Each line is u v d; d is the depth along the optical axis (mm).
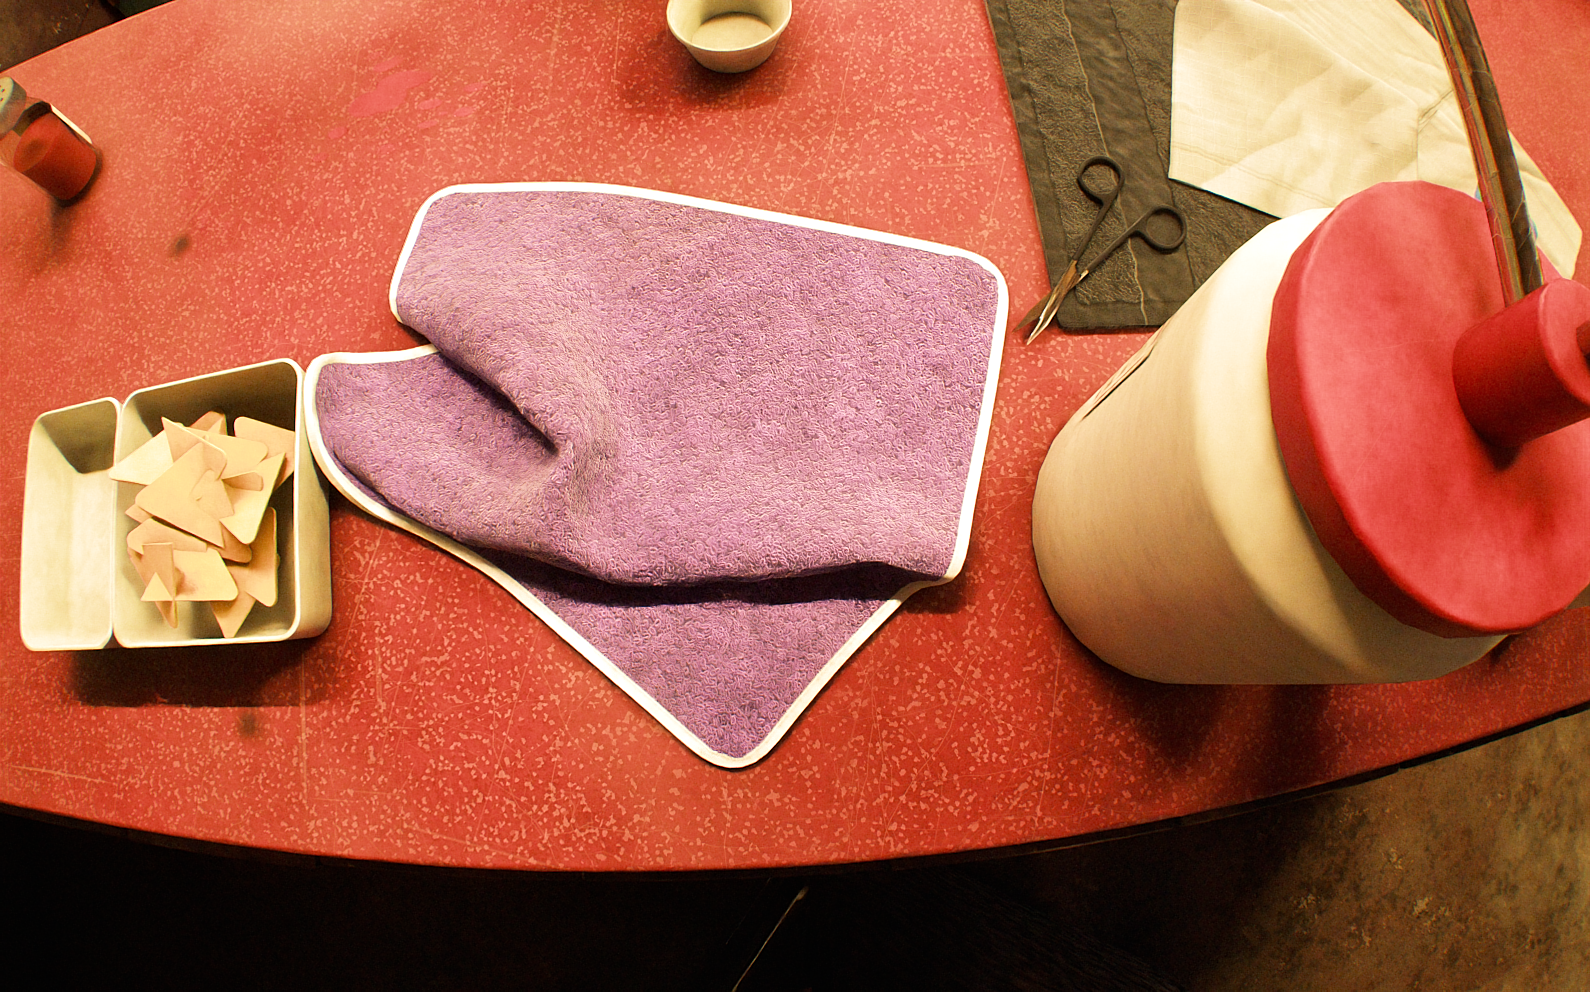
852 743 342
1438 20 148
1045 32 417
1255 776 334
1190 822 369
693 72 416
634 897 1166
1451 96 414
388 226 398
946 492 358
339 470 353
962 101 410
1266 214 392
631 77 416
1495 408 146
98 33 449
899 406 369
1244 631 208
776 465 362
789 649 347
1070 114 404
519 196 395
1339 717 339
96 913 1125
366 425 356
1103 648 325
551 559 333
